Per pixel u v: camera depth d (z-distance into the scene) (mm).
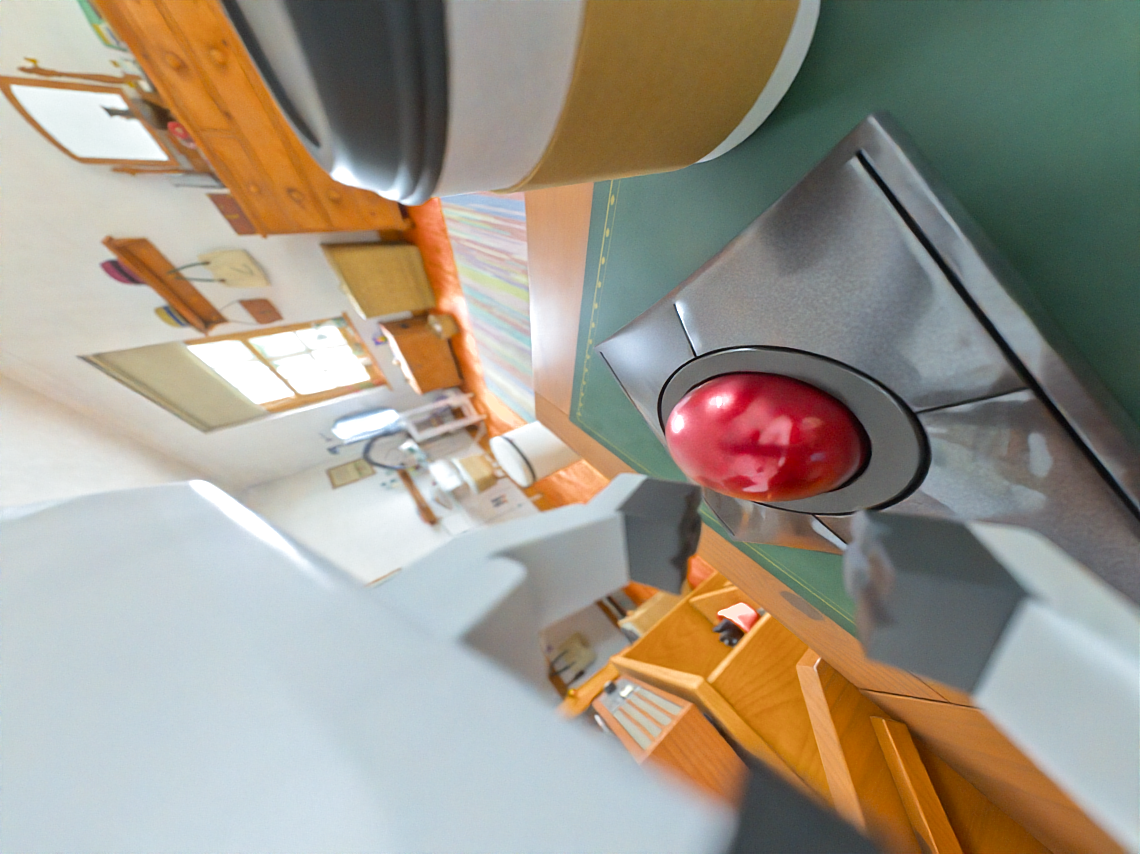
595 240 148
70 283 1865
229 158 1574
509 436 1298
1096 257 59
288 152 1661
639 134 63
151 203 1814
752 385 85
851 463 78
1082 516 61
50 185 1608
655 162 77
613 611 3709
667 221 118
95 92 1455
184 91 1380
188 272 2092
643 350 126
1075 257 61
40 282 1805
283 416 3170
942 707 139
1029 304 56
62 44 1385
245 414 3012
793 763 325
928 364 64
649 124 62
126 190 1739
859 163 61
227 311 2344
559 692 3104
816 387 82
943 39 60
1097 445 56
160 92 1344
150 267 1975
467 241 1755
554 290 194
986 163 63
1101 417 55
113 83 1465
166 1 1225
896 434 72
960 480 69
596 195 135
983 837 138
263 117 1541
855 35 67
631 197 124
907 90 65
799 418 76
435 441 4249
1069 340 56
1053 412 64
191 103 1410
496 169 58
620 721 456
